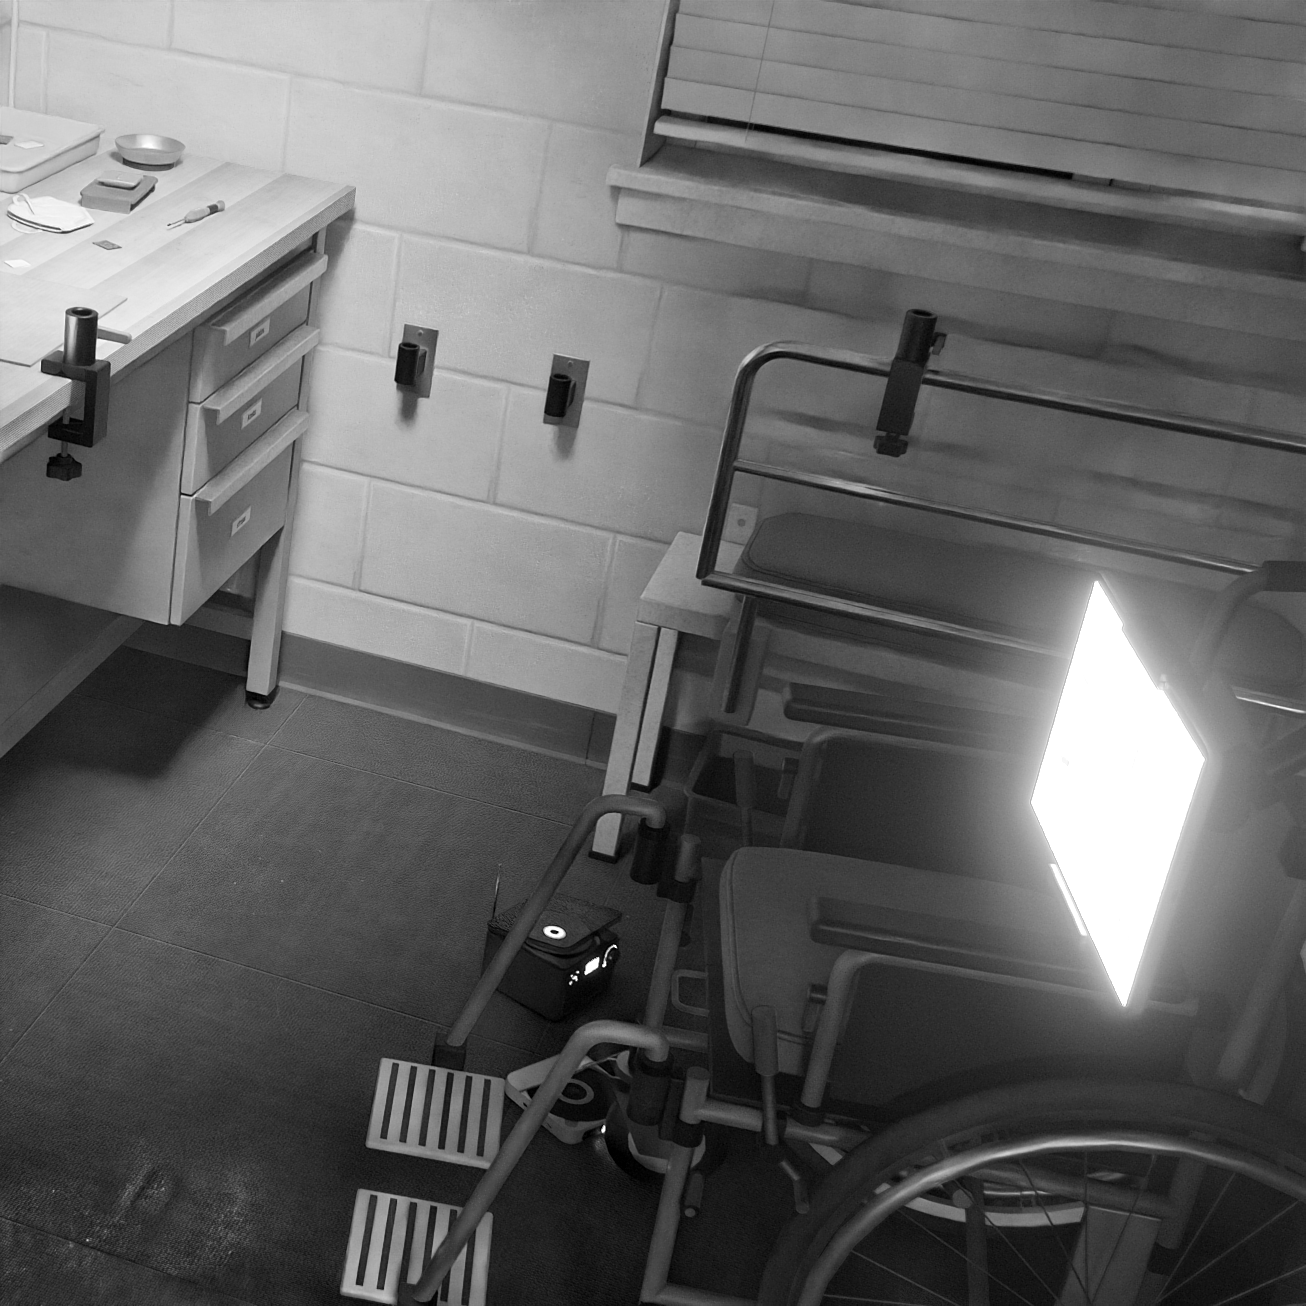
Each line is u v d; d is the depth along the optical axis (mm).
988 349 3284
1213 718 2353
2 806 3476
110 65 3589
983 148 3216
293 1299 2584
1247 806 1346
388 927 3277
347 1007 3092
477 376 3577
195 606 3343
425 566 3735
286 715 3824
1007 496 3357
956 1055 2130
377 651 3831
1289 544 3252
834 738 2496
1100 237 3209
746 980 2269
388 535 3737
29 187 3305
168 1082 2910
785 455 3448
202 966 3146
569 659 3709
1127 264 3143
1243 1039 2067
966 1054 2128
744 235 3327
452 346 3568
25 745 3650
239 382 3252
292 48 3473
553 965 3076
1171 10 3058
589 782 3715
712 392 3450
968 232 3198
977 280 3239
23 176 3268
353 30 3428
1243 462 3226
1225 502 3258
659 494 3543
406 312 3573
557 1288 2642
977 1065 2131
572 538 3623
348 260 3574
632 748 3407
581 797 3669
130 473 3227
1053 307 3232
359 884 3372
